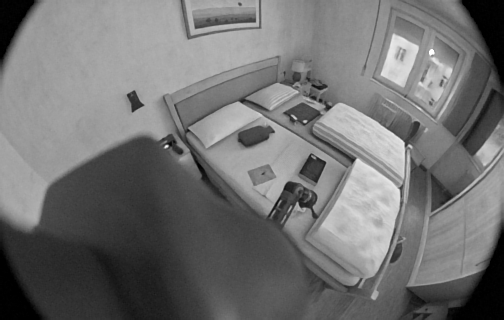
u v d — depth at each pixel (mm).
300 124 1466
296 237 805
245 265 52
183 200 60
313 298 868
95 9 298
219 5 885
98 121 794
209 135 1287
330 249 597
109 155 70
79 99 585
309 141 1332
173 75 1089
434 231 739
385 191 696
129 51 700
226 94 1573
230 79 1501
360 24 1291
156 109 1159
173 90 1176
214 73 1369
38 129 351
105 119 837
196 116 1465
